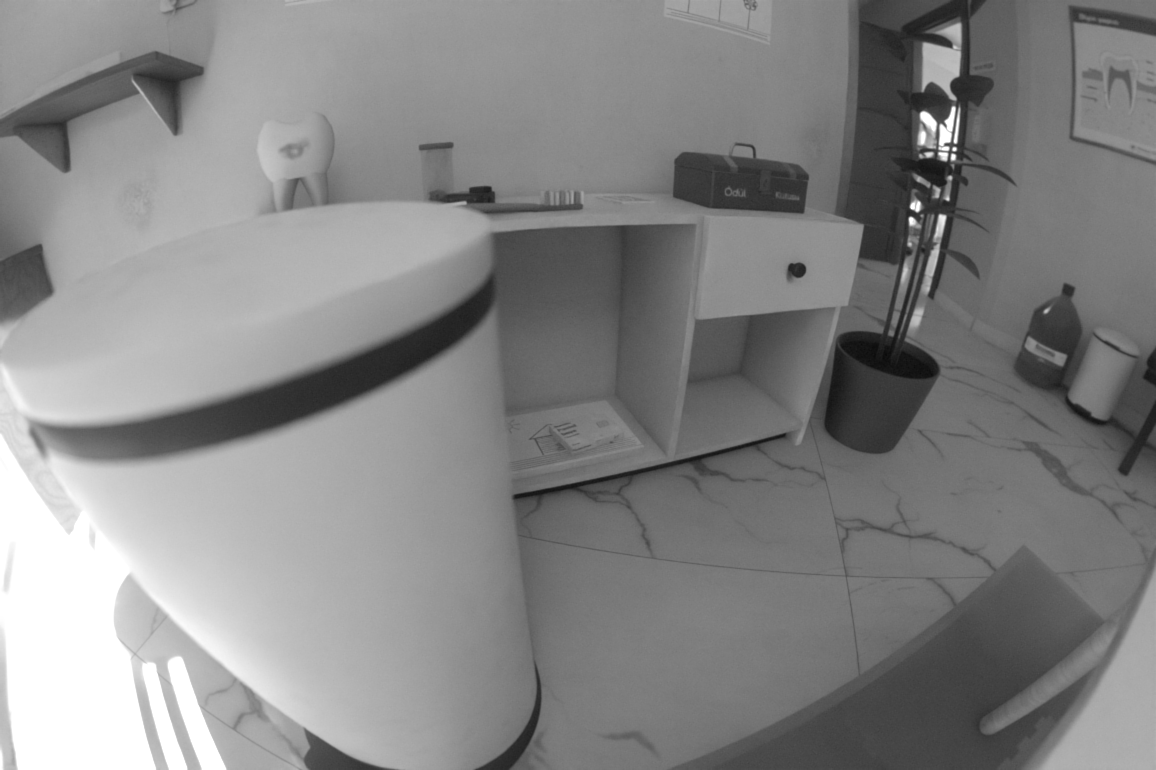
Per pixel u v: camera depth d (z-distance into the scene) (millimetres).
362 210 298
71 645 474
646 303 992
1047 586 618
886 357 1100
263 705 514
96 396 122
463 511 274
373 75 725
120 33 460
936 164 771
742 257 793
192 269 180
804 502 970
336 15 632
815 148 1082
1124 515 720
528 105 850
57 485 603
